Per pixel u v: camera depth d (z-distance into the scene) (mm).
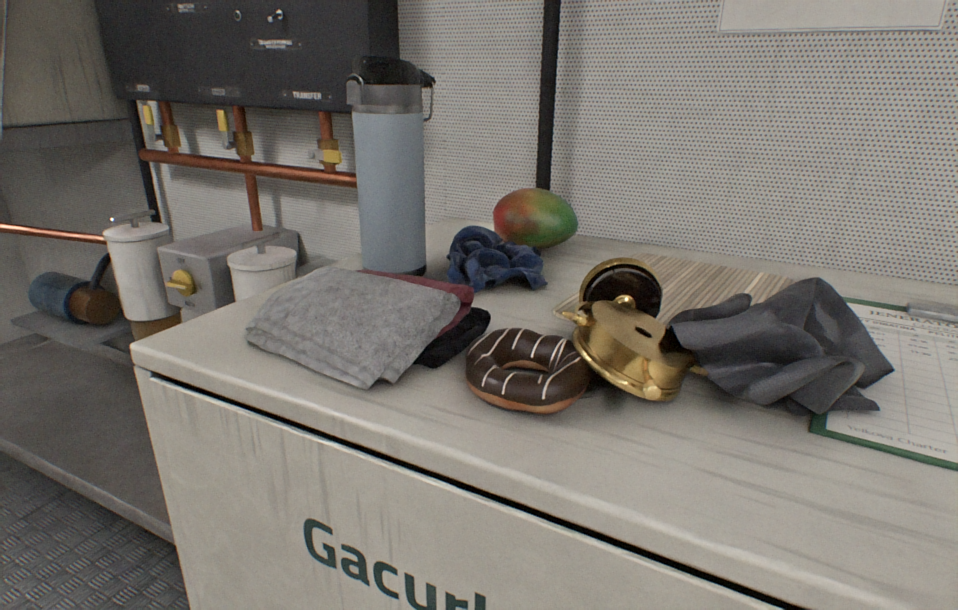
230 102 1135
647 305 566
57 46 1250
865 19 717
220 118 1155
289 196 1268
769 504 375
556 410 452
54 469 1271
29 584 1412
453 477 429
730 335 475
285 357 556
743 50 788
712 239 885
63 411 1538
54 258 1820
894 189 761
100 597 1380
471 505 426
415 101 663
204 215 1421
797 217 823
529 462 412
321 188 1218
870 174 768
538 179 940
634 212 926
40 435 1440
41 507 1654
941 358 553
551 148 923
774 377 433
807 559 334
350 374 509
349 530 506
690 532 353
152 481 1285
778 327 466
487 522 424
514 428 449
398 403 482
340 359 515
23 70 1206
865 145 760
